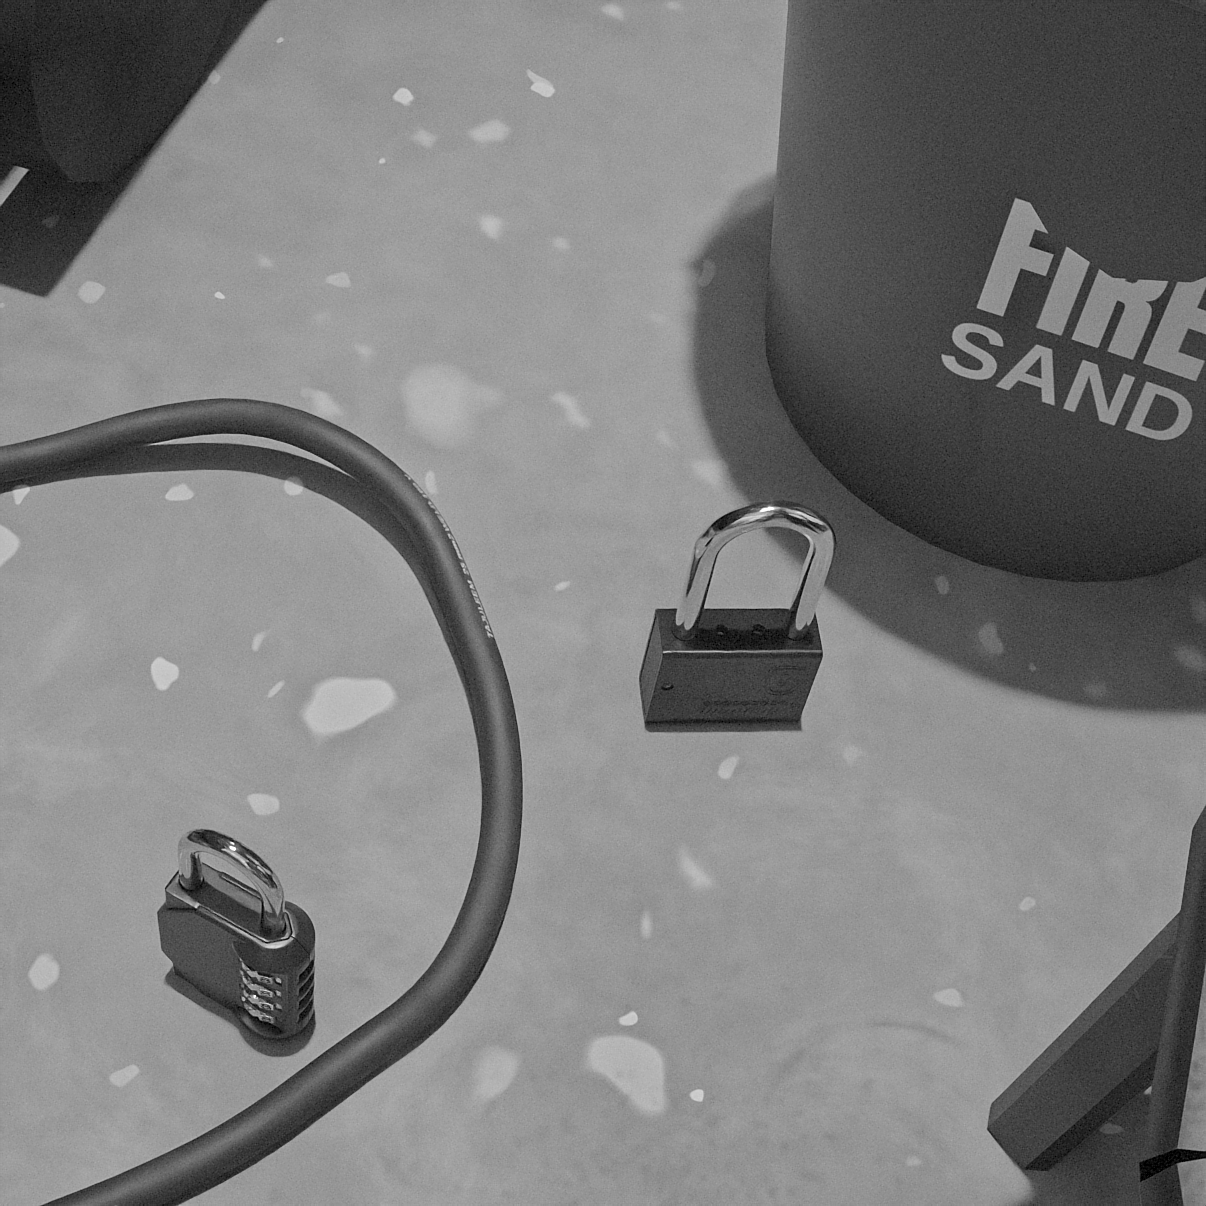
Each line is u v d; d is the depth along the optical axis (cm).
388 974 58.3
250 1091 55.5
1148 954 48.2
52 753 61.2
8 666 62.9
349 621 65.6
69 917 58.0
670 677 62.5
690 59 85.5
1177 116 50.8
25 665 63.0
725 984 59.4
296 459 69.4
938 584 69.6
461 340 73.7
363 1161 54.7
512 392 72.5
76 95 68.9
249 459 69.2
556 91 83.0
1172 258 55.3
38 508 66.8
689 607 60.7
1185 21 48.2
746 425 72.9
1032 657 68.2
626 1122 56.4
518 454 70.8
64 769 61.0
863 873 62.3
